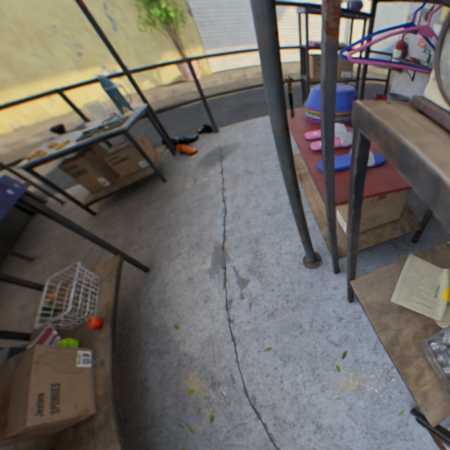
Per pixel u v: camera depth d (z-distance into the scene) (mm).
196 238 918
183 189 1039
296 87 2369
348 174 681
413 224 1118
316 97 722
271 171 1295
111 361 361
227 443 547
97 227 681
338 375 832
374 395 826
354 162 297
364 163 304
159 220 882
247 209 1097
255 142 1440
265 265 973
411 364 647
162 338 635
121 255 539
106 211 751
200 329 730
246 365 737
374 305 713
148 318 640
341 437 705
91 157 532
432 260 860
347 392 806
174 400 540
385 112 203
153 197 936
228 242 969
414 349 674
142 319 624
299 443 647
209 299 806
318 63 1213
